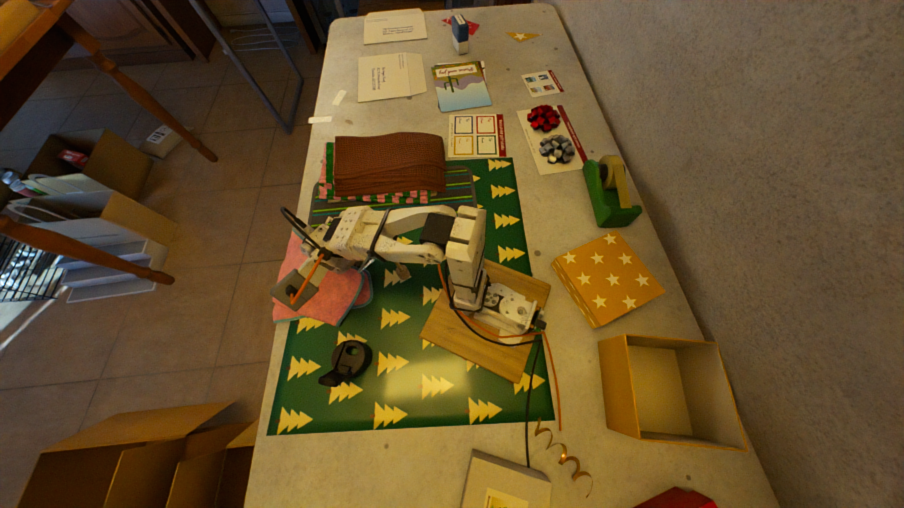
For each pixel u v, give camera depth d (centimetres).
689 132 46.1
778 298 35.6
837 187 29.2
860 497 29.8
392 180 55.1
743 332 40.4
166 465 72.0
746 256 39.0
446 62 76.3
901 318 25.8
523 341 44.0
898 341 26.1
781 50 32.8
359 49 79.6
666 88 49.9
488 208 55.9
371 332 46.1
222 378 111.7
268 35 214.0
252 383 110.7
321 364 44.1
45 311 124.8
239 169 157.7
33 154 165.7
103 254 103.7
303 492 37.4
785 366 35.5
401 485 37.5
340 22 85.7
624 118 62.1
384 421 40.7
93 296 125.9
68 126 175.3
